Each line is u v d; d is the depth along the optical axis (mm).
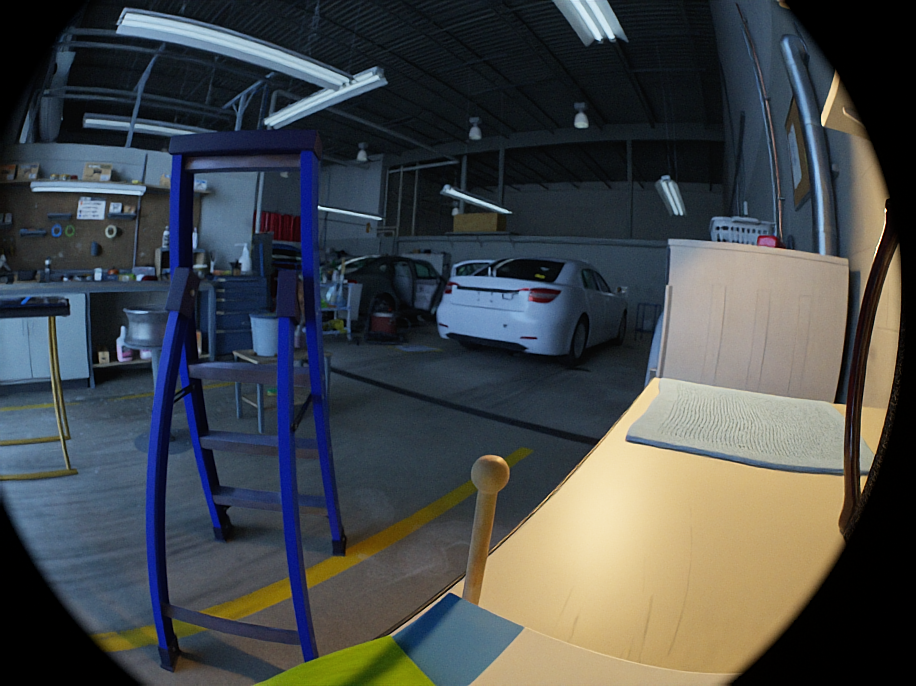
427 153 14698
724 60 4466
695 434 419
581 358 5367
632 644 136
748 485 282
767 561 169
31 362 2082
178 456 1890
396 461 2229
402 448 2418
